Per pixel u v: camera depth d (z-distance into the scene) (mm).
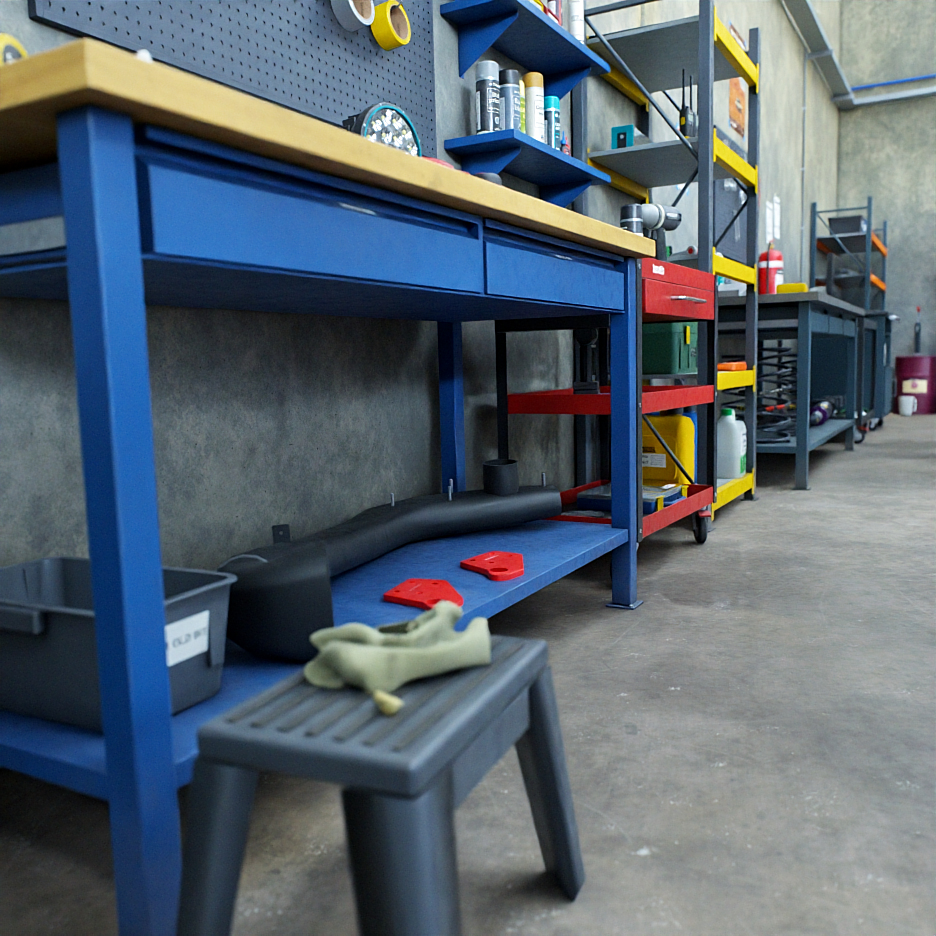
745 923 961
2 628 1024
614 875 1057
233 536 1815
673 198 4379
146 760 896
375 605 1537
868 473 4591
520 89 2591
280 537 1554
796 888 1021
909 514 3386
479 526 2129
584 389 2506
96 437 859
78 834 1183
